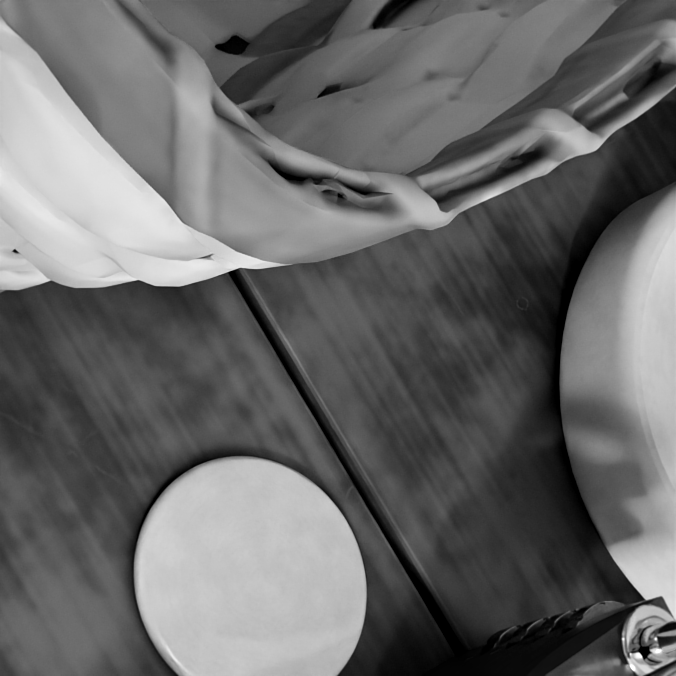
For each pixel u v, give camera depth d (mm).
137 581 324
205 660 324
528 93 279
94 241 259
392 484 359
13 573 315
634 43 266
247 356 351
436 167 240
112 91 217
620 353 367
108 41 212
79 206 241
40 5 215
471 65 298
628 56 262
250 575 332
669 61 269
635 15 276
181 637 323
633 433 363
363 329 366
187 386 343
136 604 325
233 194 220
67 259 266
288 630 333
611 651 315
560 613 336
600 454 370
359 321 366
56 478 324
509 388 380
